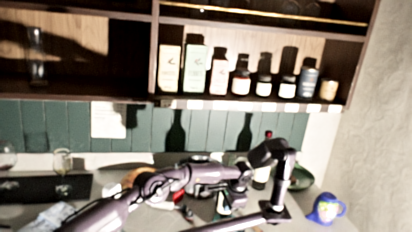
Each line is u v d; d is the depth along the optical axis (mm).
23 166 1431
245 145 1655
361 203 1563
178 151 1582
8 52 1252
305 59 1545
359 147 1588
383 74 1449
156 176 705
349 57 1352
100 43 1313
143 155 1541
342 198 1703
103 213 632
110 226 638
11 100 1320
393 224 1372
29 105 1343
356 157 1607
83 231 605
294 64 1542
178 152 1584
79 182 1400
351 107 1653
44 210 1214
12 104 1327
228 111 1558
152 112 1477
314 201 1341
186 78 1227
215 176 818
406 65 1329
